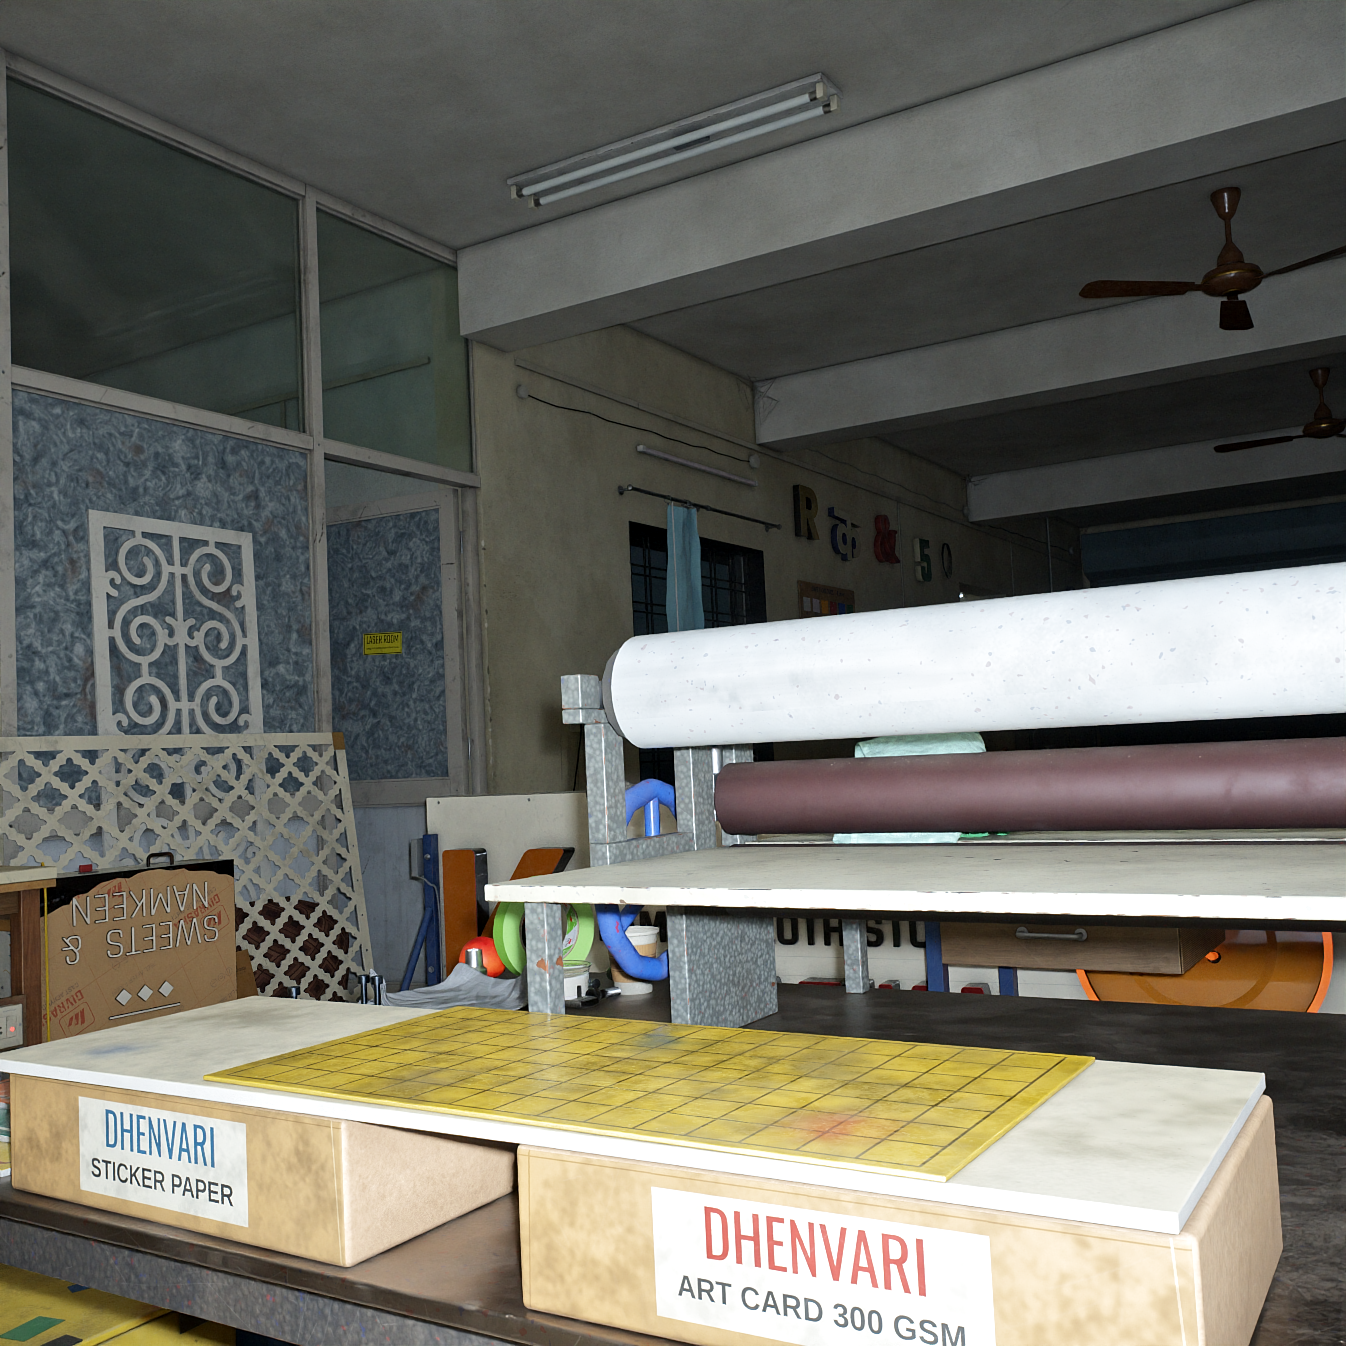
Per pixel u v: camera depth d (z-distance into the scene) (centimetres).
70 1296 138.0
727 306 619.6
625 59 396.4
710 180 474.4
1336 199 527.1
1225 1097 63.3
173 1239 75.9
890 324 657.2
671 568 647.1
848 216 445.5
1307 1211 71.7
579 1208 62.0
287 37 376.1
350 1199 70.1
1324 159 489.3
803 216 454.4
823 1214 55.7
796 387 734.3
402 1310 66.5
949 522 1006.6
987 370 677.0
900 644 94.4
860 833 121.5
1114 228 546.4
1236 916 69.8
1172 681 84.8
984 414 703.7
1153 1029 117.6
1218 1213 52.0
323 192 476.9
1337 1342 56.3
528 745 553.6
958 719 93.6
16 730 363.6
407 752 543.3
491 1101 67.9
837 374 721.3
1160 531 1254.1
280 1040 87.5
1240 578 84.6
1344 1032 113.0
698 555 658.0
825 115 437.3
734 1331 57.7
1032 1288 51.2
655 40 386.7
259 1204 73.4
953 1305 52.7
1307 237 566.6
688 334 658.1
